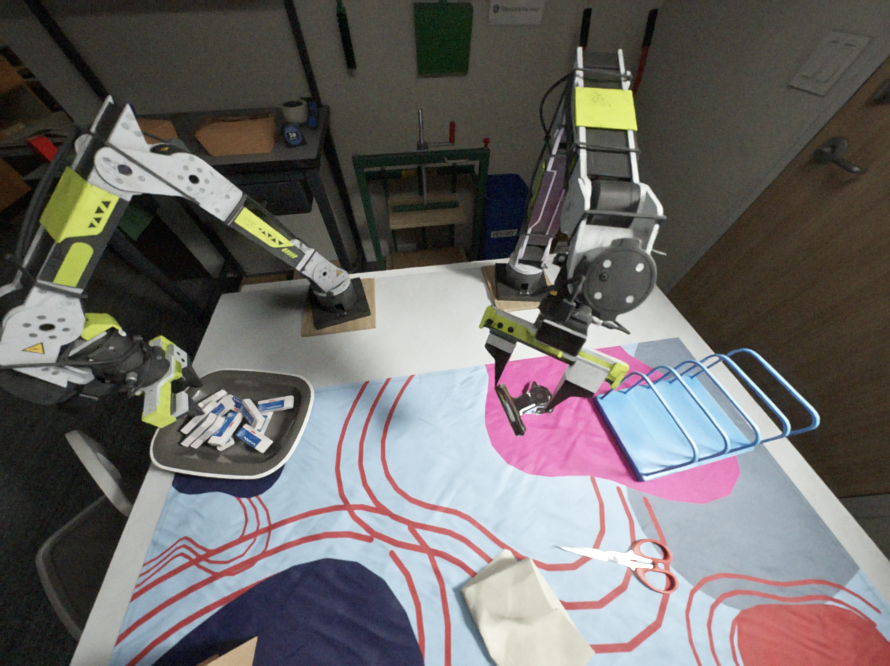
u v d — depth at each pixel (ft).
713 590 1.358
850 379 2.617
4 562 3.269
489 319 1.201
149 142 2.992
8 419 4.284
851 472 2.687
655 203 0.828
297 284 2.606
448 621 1.290
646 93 4.312
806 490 1.623
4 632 2.924
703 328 3.936
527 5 3.655
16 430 4.187
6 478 3.800
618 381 1.061
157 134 3.040
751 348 3.391
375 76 3.988
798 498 1.595
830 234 2.617
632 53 4.260
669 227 4.263
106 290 5.948
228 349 2.164
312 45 3.632
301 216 5.453
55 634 2.926
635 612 1.312
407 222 4.541
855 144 2.391
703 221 3.765
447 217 4.638
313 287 2.130
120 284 6.058
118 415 4.347
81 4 3.046
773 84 2.875
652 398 1.889
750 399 1.960
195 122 3.681
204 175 1.182
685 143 3.848
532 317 2.385
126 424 4.266
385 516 1.531
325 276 1.987
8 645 2.868
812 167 2.669
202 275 6.143
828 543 1.470
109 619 1.277
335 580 1.371
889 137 2.215
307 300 2.421
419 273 2.696
